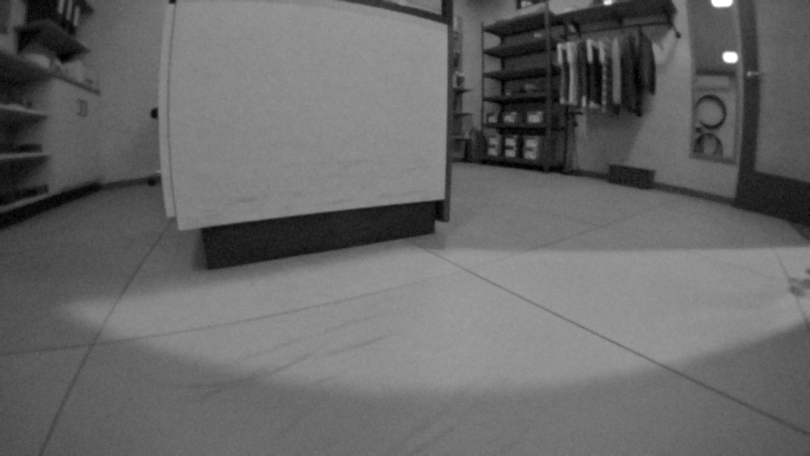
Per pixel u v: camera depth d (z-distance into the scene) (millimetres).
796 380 155
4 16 592
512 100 3368
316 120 542
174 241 663
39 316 258
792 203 1080
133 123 1934
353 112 576
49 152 1071
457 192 1441
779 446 104
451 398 256
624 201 1393
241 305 402
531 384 267
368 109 590
